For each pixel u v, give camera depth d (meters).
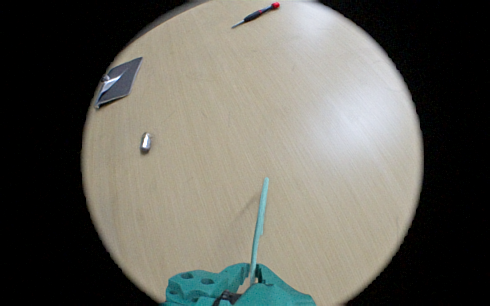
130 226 0.202
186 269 0.173
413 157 0.168
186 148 0.226
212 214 0.190
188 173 0.213
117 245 0.196
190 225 0.190
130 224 0.203
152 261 0.182
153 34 0.375
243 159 0.206
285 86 0.232
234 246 0.174
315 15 0.284
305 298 0.060
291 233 0.169
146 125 0.256
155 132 0.247
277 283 0.084
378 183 0.168
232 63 0.267
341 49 0.241
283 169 0.193
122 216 0.209
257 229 0.112
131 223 0.204
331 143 0.193
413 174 0.162
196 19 0.352
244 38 0.287
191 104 0.252
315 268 0.153
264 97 0.232
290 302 0.055
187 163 0.218
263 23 0.296
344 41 0.246
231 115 0.231
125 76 0.311
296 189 0.183
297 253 0.161
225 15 0.333
